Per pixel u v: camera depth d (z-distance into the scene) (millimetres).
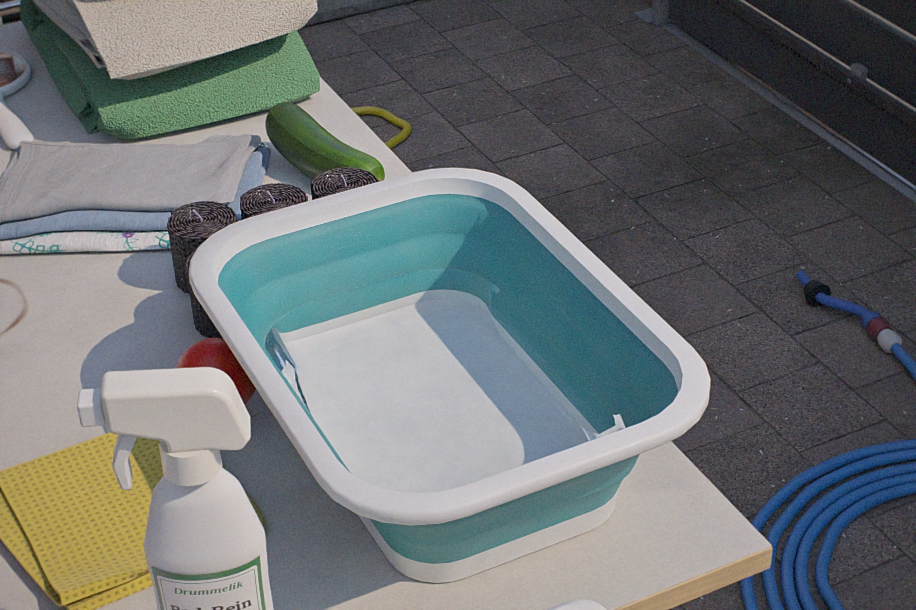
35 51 1788
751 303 2706
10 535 1135
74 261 1438
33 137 1627
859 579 2173
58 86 1686
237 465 1204
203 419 889
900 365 2554
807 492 2292
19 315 1370
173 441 895
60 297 1392
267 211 1383
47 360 1318
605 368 1167
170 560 938
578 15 3639
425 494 993
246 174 1520
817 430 2429
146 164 1528
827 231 2879
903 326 2639
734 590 2162
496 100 3318
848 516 2250
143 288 1400
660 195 2995
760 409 2473
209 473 910
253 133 1621
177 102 1612
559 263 1224
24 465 1191
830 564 2197
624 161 3101
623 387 1148
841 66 2998
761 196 2983
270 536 1140
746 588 2141
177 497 919
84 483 1174
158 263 1431
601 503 1120
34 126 1646
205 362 1199
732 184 3021
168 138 1618
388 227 1297
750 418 2458
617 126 3215
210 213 1385
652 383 1119
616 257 2829
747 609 2114
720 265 2799
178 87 1619
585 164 3096
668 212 2946
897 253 2815
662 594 1089
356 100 3336
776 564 2200
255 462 1206
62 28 1666
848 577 2176
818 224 2899
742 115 3238
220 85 1633
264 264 1258
